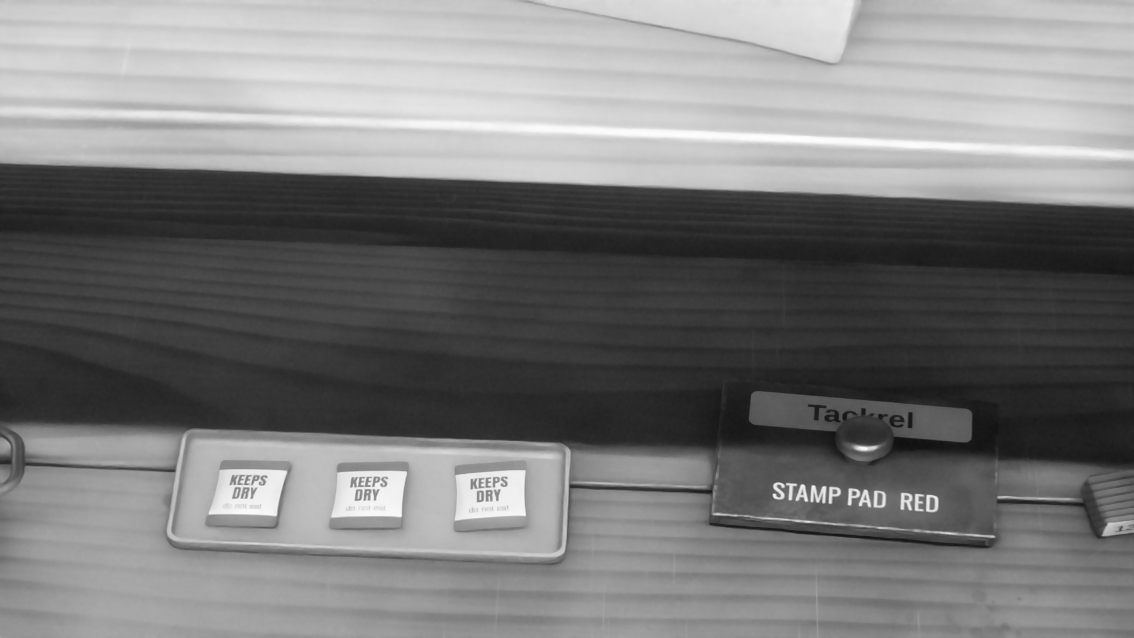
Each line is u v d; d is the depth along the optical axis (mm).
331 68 545
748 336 1034
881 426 961
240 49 548
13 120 536
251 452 984
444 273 1050
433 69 546
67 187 1021
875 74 550
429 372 1016
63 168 1009
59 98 537
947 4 566
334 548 949
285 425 997
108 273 1044
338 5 558
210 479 975
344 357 1020
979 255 1050
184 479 973
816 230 1036
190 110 536
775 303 1046
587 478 985
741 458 974
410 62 547
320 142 541
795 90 546
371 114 536
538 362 1022
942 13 564
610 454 993
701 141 538
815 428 985
